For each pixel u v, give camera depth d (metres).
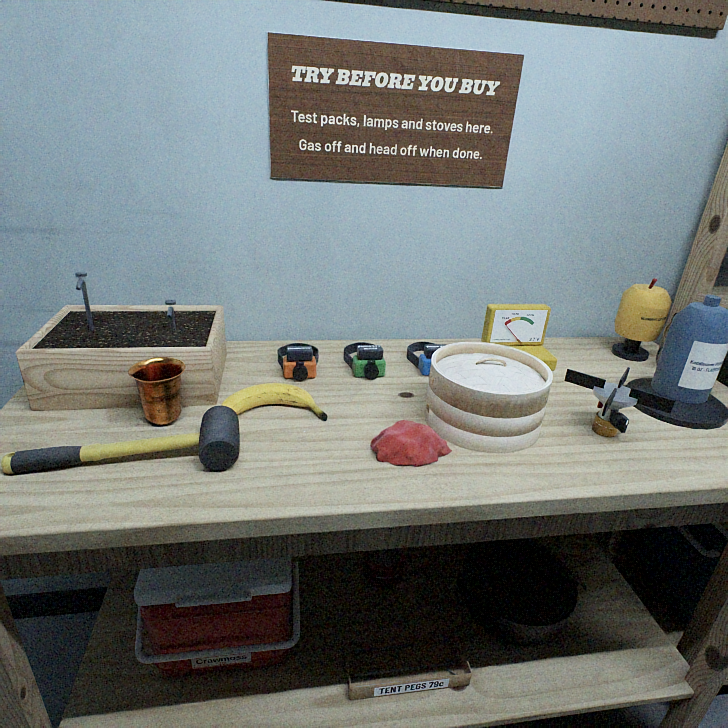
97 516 0.645
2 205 0.986
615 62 1.046
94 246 1.044
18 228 1.008
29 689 0.802
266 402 0.899
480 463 0.791
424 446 0.775
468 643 1.185
